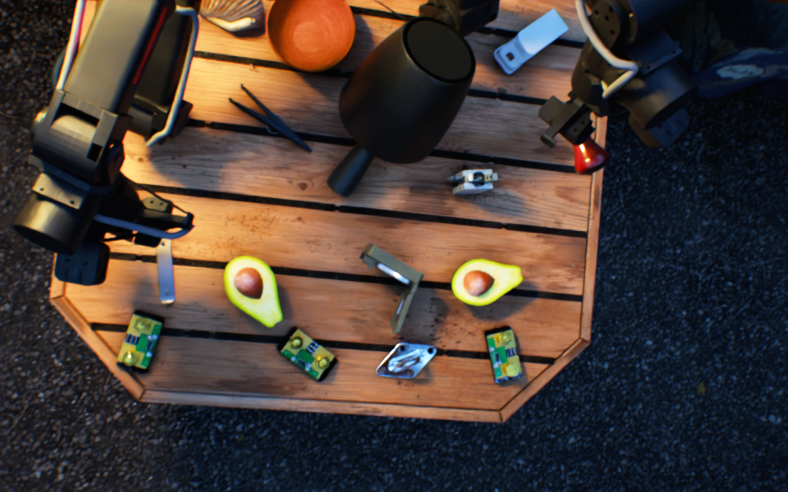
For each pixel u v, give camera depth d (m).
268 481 1.851
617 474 2.024
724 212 2.112
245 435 1.852
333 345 1.093
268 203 1.084
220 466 1.835
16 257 1.773
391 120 0.985
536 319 1.150
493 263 1.108
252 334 1.073
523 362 1.144
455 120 1.139
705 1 1.877
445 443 1.940
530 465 1.975
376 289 1.107
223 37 1.082
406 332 1.113
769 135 2.143
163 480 1.812
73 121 0.717
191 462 1.820
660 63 0.719
